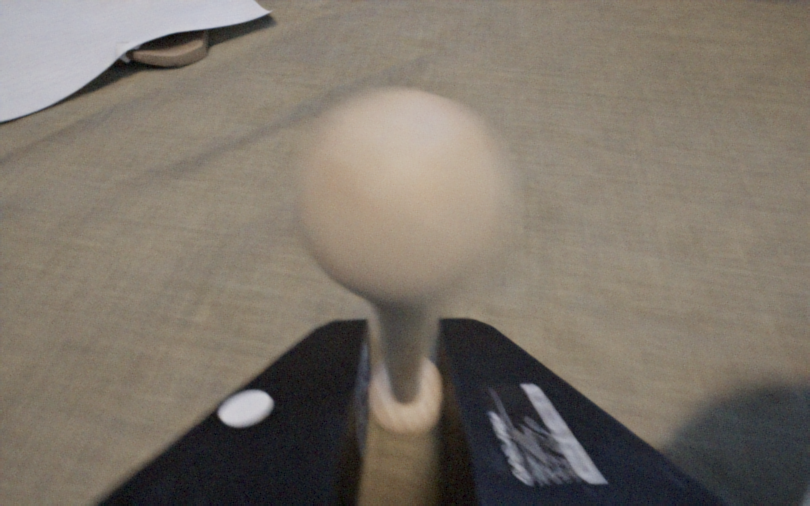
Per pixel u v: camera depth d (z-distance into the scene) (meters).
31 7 0.255
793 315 0.123
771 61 0.203
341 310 0.127
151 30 0.226
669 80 0.196
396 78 0.202
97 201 0.157
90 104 0.194
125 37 0.227
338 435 0.059
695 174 0.159
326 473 0.052
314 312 0.127
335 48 0.219
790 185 0.154
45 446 0.106
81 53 0.221
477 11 0.241
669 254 0.137
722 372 0.114
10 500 0.099
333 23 0.236
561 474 0.051
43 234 0.148
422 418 0.085
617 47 0.214
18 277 0.137
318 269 0.137
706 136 0.172
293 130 0.180
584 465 0.052
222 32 0.232
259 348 0.121
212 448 0.057
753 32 0.220
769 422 0.106
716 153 0.165
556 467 0.052
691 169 0.160
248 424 0.062
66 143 0.178
